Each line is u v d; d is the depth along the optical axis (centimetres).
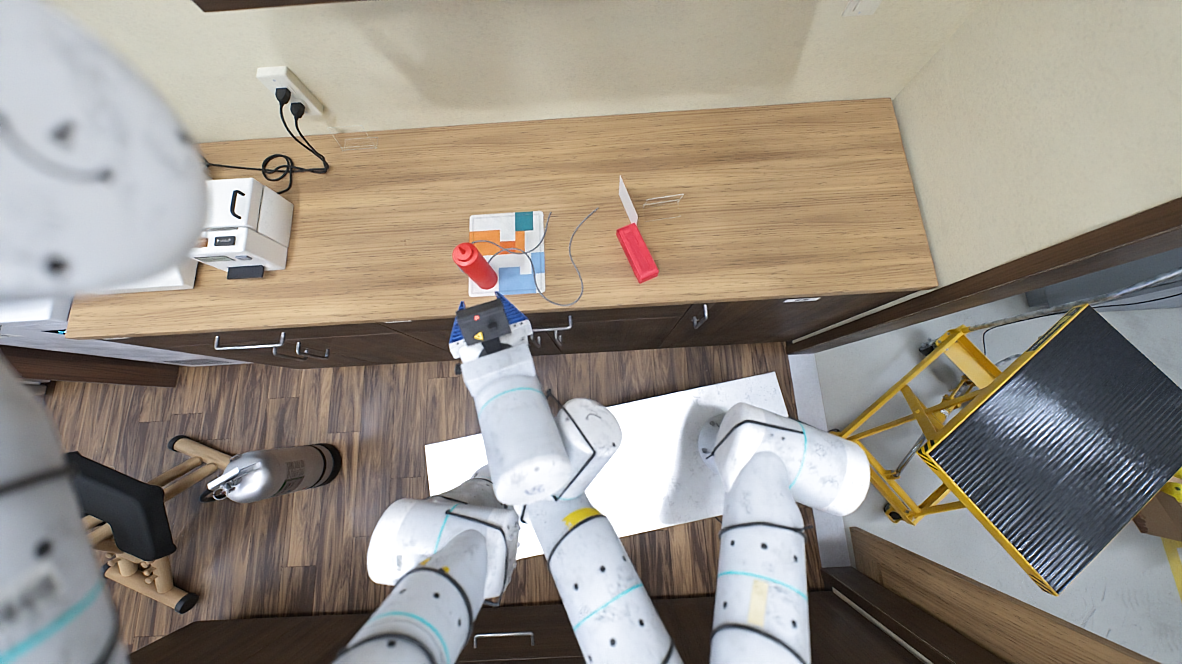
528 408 49.5
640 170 102.7
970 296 88.1
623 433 97.9
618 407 99.3
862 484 54.6
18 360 131.5
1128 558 155.6
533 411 49.5
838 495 55.0
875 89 103.0
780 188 100.6
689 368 176.2
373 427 174.1
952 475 104.8
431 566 46.6
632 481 95.4
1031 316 135.6
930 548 158.3
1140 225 59.0
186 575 163.1
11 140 11.2
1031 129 73.6
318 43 82.4
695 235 98.4
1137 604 152.1
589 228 99.6
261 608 159.8
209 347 119.6
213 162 106.6
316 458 157.1
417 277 97.9
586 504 57.8
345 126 99.7
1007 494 103.4
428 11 77.3
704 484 94.9
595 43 86.0
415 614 39.1
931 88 94.7
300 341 118.4
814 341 152.4
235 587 161.7
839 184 100.4
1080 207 66.9
